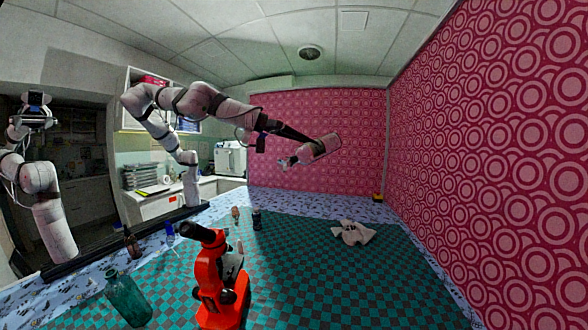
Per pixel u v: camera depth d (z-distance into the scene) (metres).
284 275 0.362
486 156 0.219
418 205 0.541
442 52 0.322
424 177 0.517
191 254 0.385
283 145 1.216
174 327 0.152
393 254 0.428
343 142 1.089
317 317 0.234
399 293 0.269
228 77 1.864
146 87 0.288
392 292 0.277
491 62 0.156
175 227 0.488
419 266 0.346
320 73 1.833
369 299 0.269
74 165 0.853
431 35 0.341
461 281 0.220
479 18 0.134
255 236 0.552
